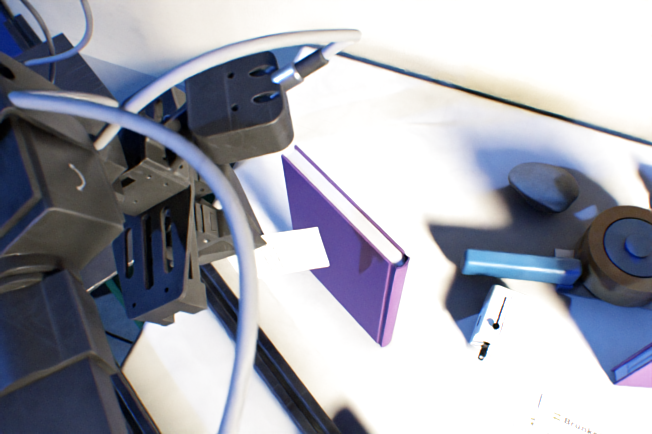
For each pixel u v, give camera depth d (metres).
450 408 0.648
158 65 1.144
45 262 0.215
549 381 0.661
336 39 0.260
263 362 0.641
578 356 0.674
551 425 0.638
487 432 0.636
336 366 0.669
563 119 0.870
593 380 0.661
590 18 0.716
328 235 0.575
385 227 0.751
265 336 0.654
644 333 0.686
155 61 1.136
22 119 0.221
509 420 0.642
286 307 0.702
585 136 0.815
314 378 0.663
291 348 0.679
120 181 0.323
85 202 0.218
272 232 0.748
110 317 1.475
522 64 0.813
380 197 0.771
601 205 0.764
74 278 0.222
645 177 0.784
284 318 0.696
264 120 0.281
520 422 0.640
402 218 0.757
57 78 0.819
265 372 0.636
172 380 0.663
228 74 0.296
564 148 0.806
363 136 0.816
